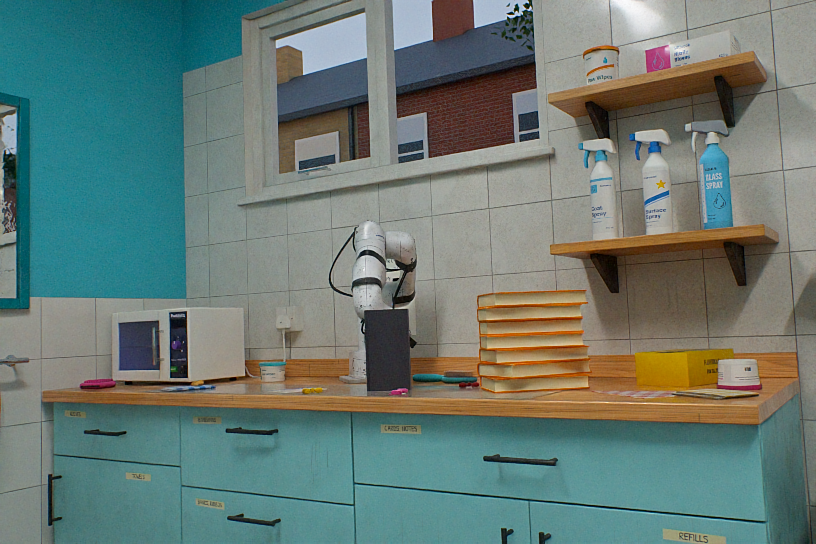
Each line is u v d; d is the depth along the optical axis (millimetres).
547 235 2186
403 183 2461
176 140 3003
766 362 1846
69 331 2558
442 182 2382
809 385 1811
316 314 2631
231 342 2551
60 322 2533
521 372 1696
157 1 2975
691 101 1986
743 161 1912
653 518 1427
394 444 1745
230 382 2474
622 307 2060
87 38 2700
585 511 1498
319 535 1850
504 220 2261
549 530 1536
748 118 1910
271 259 2755
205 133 2970
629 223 2060
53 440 2482
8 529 2338
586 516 1496
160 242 2901
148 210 2866
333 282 2597
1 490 2329
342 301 2573
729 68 1774
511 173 2255
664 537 1415
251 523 1919
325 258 2621
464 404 1614
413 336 2415
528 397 1578
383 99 2567
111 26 2788
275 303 2735
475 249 2309
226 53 2927
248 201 2788
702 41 1826
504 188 2266
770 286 1866
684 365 1691
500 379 1705
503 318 1730
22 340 2420
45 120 2542
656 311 2011
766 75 1886
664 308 2000
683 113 1996
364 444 1790
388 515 1745
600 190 1930
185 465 2113
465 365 2289
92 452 2337
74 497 2375
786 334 1842
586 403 1471
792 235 1845
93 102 2701
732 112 1908
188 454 2109
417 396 1700
